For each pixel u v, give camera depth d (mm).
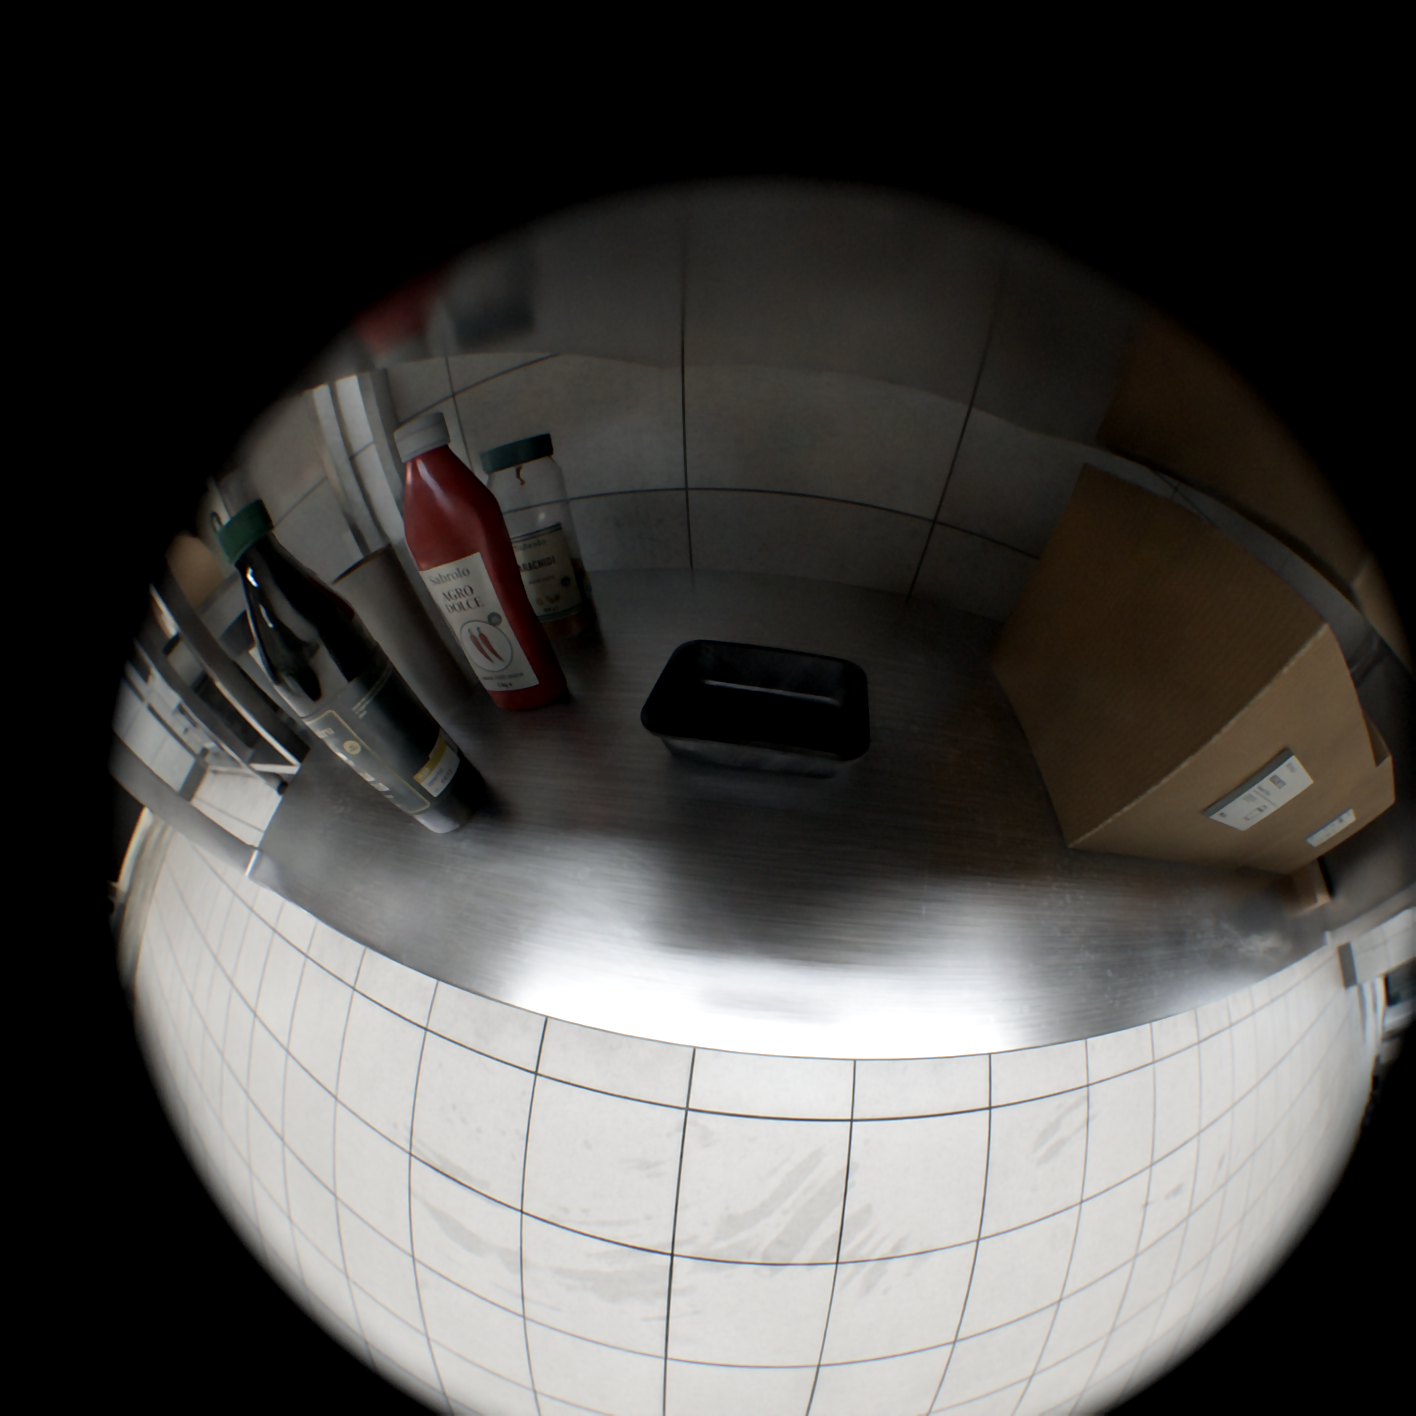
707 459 369
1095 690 253
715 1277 235
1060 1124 330
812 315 75
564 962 216
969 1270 230
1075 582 256
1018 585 475
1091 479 186
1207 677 136
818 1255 257
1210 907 271
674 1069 363
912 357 117
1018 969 234
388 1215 168
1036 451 274
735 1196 294
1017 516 373
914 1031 211
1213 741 139
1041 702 334
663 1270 233
